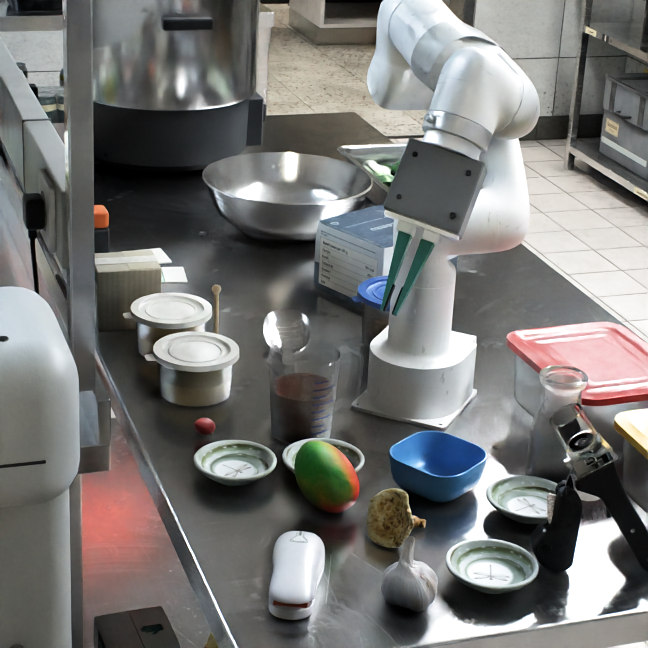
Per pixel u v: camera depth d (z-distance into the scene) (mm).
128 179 2793
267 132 3131
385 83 1912
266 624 1499
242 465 1781
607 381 1857
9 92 2231
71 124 1760
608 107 5838
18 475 1439
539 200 5695
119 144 2775
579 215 5554
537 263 2490
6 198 2601
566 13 6287
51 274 2253
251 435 1872
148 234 2524
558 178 5967
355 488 1681
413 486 1731
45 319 1502
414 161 1701
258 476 1730
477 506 1737
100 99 2744
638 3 6331
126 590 2735
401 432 1900
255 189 2654
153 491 1778
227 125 2814
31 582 1516
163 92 2712
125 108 2742
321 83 7190
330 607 1532
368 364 2085
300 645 1469
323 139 3104
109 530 2923
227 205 2461
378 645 1475
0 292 1543
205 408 1934
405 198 1698
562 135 6497
